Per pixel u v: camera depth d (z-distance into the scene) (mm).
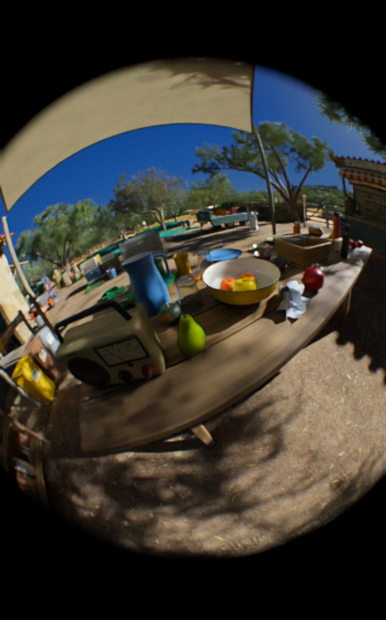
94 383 295
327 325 1135
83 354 245
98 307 237
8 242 884
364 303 1129
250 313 434
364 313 1030
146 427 231
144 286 465
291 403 755
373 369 586
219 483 461
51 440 609
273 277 477
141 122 750
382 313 887
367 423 337
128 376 284
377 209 1919
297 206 5976
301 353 1026
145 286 466
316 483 245
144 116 650
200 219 6074
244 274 530
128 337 247
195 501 373
